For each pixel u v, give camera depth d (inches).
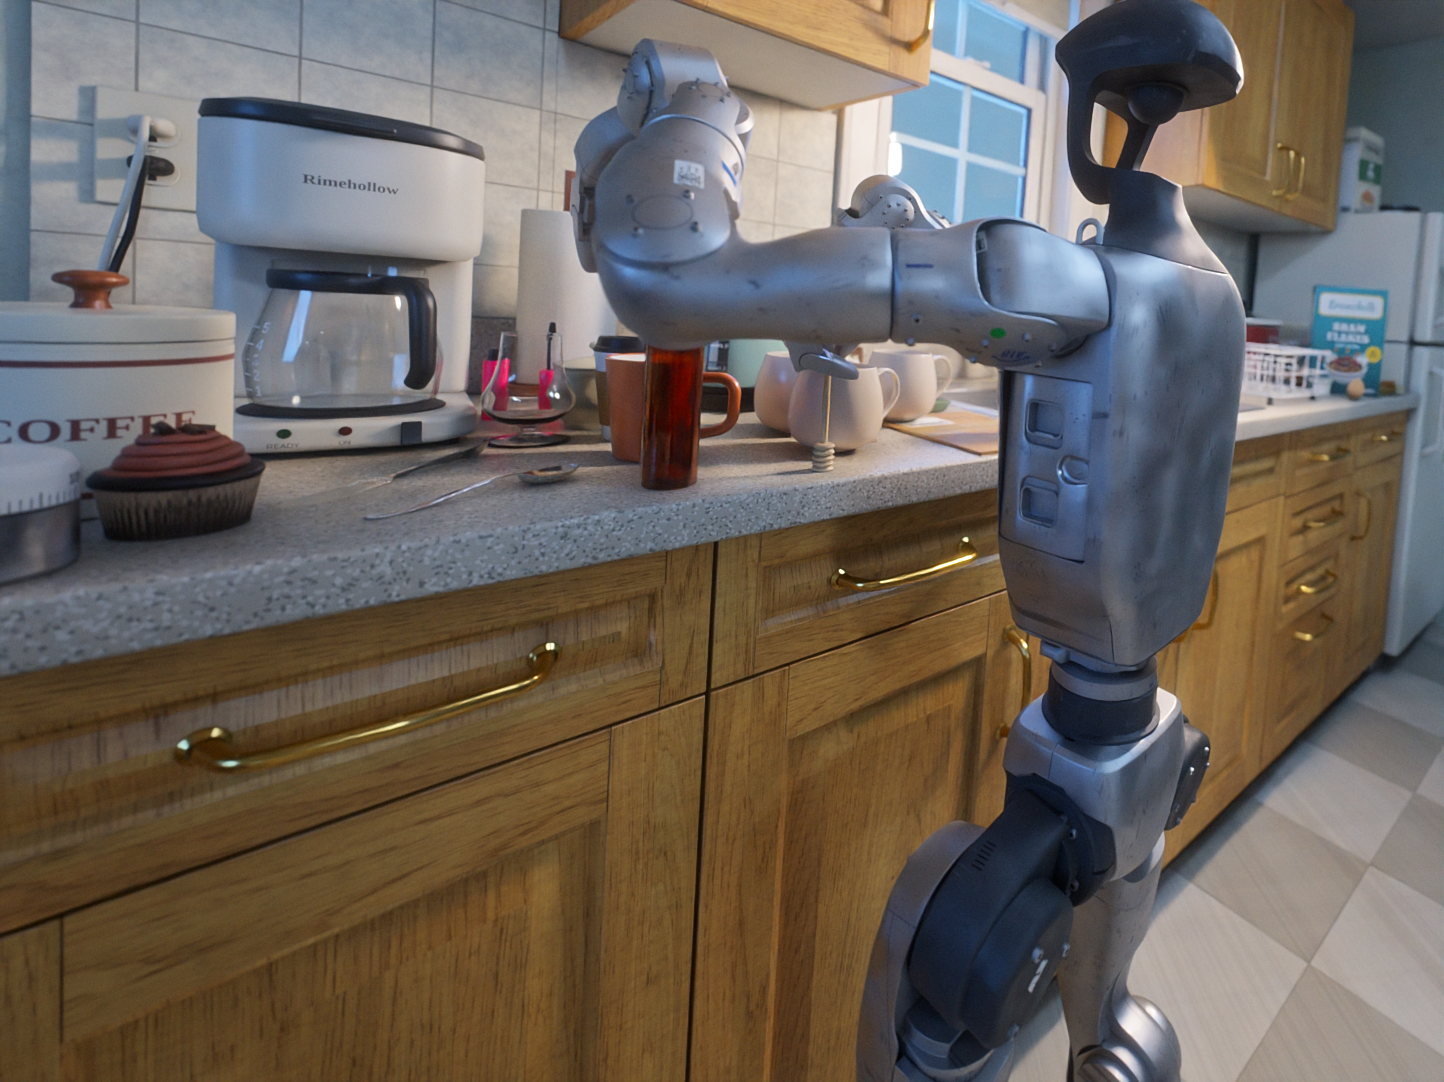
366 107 32.52
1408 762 70.09
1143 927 26.51
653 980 23.40
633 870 22.62
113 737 14.80
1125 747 20.27
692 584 23.19
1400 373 84.63
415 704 18.35
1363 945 48.76
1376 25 103.85
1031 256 16.26
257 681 16.16
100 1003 14.85
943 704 32.13
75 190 26.90
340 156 22.66
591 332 35.02
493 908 19.99
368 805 17.72
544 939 21.02
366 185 23.13
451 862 19.08
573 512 19.83
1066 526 18.25
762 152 46.34
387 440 24.02
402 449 24.82
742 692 24.82
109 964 14.89
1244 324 22.40
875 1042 18.33
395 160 23.59
